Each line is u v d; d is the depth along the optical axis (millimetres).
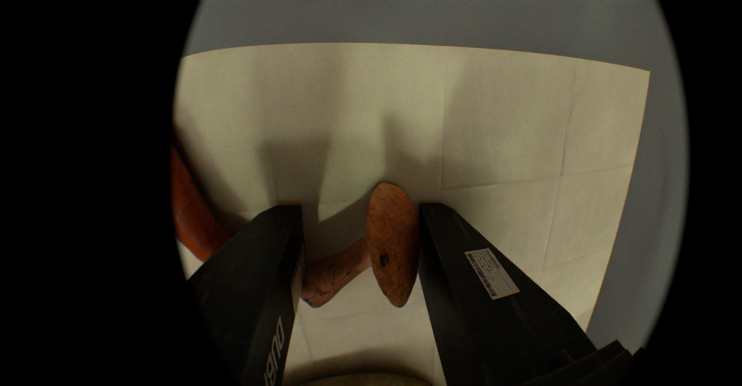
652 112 143
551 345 54
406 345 133
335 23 83
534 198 130
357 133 95
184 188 70
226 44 74
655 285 223
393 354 132
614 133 135
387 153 101
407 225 87
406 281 83
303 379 121
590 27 112
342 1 82
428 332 135
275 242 72
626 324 221
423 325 132
